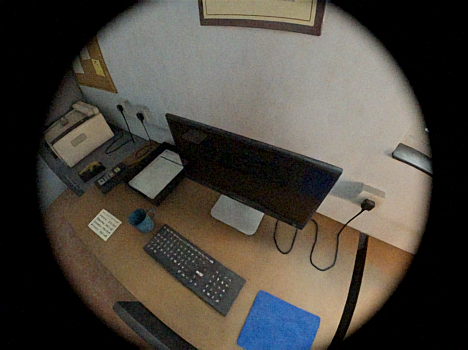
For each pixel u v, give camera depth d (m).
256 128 0.636
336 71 0.384
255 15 0.372
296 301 0.549
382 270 0.587
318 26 0.326
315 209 0.508
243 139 0.456
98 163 0.974
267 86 0.506
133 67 0.745
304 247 0.670
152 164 0.956
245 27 0.417
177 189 0.867
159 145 0.997
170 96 0.758
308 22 0.330
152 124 1.010
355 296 0.556
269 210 0.640
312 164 0.402
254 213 0.761
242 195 0.659
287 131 0.577
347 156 0.521
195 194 0.845
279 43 0.407
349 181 0.577
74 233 1.461
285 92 0.490
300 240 0.689
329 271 0.606
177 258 0.637
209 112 0.704
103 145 1.164
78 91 1.221
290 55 0.414
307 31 0.345
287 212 0.590
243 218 0.747
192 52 0.548
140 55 0.670
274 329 0.495
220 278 0.595
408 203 0.496
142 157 1.025
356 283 0.631
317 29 0.332
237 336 0.489
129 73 0.790
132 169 0.887
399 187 0.484
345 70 0.372
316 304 0.538
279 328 0.496
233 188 0.655
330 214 0.742
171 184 0.837
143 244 0.688
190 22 0.474
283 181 0.491
